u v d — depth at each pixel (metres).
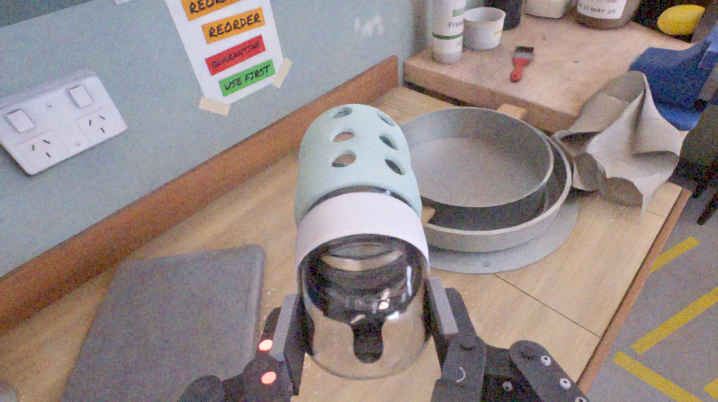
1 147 0.438
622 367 1.229
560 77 0.782
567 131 0.624
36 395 0.446
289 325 0.153
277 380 0.128
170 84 0.542
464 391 0.110
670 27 0.849
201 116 0.596
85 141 0.465
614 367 1.231
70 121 0.445
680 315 1.333
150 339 0.469
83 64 0.460
